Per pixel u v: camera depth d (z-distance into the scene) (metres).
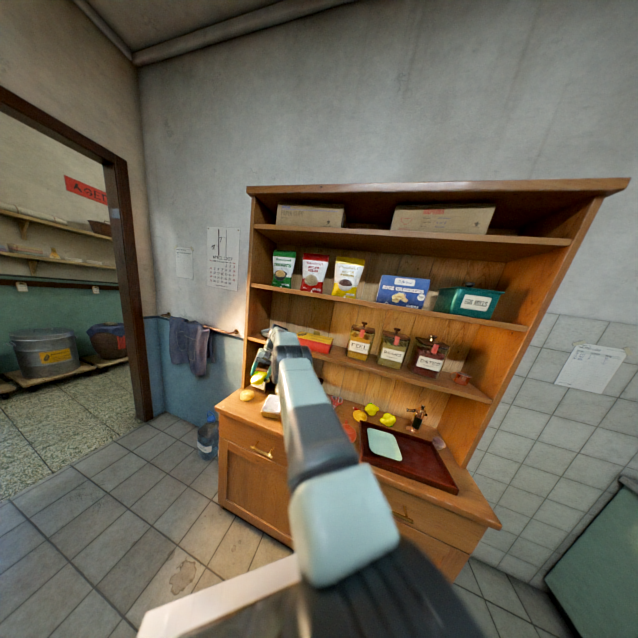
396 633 0.092
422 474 0.602
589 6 0.504
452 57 0.608
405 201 0.574
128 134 1.018
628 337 0.606
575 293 0.630
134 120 1.028
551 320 0.659
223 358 1.241
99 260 2.057
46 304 1.774
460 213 0.529
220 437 0.831
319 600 0.104
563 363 0.673
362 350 0.736
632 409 0.639
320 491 0.145
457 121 0.636
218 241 1.056
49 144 1.604
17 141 1.466
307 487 0.148
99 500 0.942
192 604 0.301
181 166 1.033
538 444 0.752
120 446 1.236
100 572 0.725
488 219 0.510
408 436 0.752
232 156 0.924
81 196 1.836
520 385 0.729
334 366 0.968
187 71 0.907
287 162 0.845
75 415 1.420
